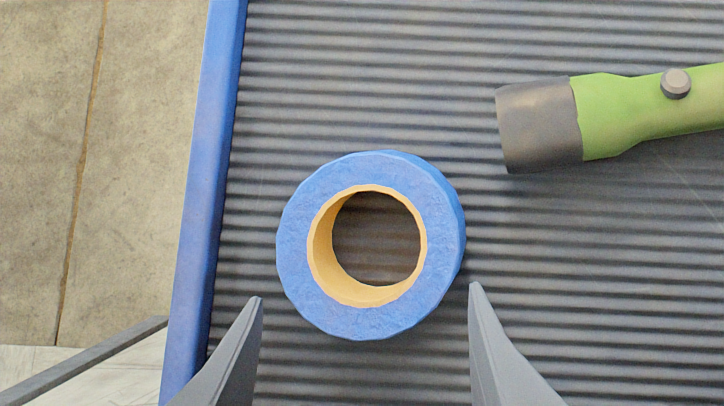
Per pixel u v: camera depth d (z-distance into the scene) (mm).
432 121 238
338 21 244
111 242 1191
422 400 224
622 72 241
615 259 231
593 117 207
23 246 1190
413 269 231
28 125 1223
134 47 1245
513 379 149
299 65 242
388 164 217
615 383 225
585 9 244
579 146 208
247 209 234
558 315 228
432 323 228
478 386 168
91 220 1197
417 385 225
